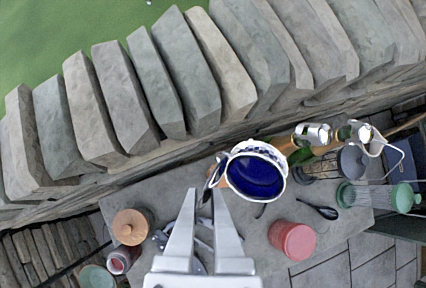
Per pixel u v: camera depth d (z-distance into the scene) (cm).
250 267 9.8
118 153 34.3
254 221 54.1
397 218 92.1
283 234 43.5
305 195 50.9
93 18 130.1
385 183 106.2
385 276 109.1
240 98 27.4
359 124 19.1
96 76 33.8
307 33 22.4
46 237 93.2
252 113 34.9
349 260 116.5
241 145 19.2
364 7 17.9
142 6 122.7
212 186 17.2
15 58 146.4
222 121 38.7
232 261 10.4
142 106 28.3
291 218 52.1
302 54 25.9
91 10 129.8
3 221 48.9
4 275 60.4
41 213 60.9
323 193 49.8
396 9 16.8
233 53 26.4
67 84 30.9
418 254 100.4
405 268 104.1
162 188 57.7
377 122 103.1
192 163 55.9
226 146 70.4
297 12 21.6
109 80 28.9
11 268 65.5
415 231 65.4
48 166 32.2
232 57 26.3
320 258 120.7
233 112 30.7
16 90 29.8
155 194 58.1
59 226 106.6
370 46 19.6
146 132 30.9
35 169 31.1
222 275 10.1
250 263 10.0
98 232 146.4
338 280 118.4
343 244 116.5
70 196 53.3
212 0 24.3
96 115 30.3
